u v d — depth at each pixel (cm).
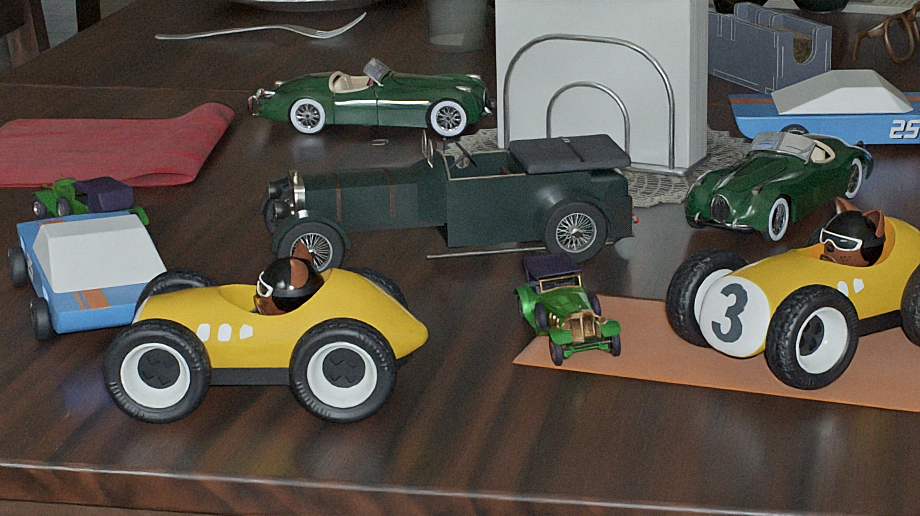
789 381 106.5
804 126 151.1
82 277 118.3
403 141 157.8
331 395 105.7
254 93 173.5
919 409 105.5
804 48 168.5
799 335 105.8
